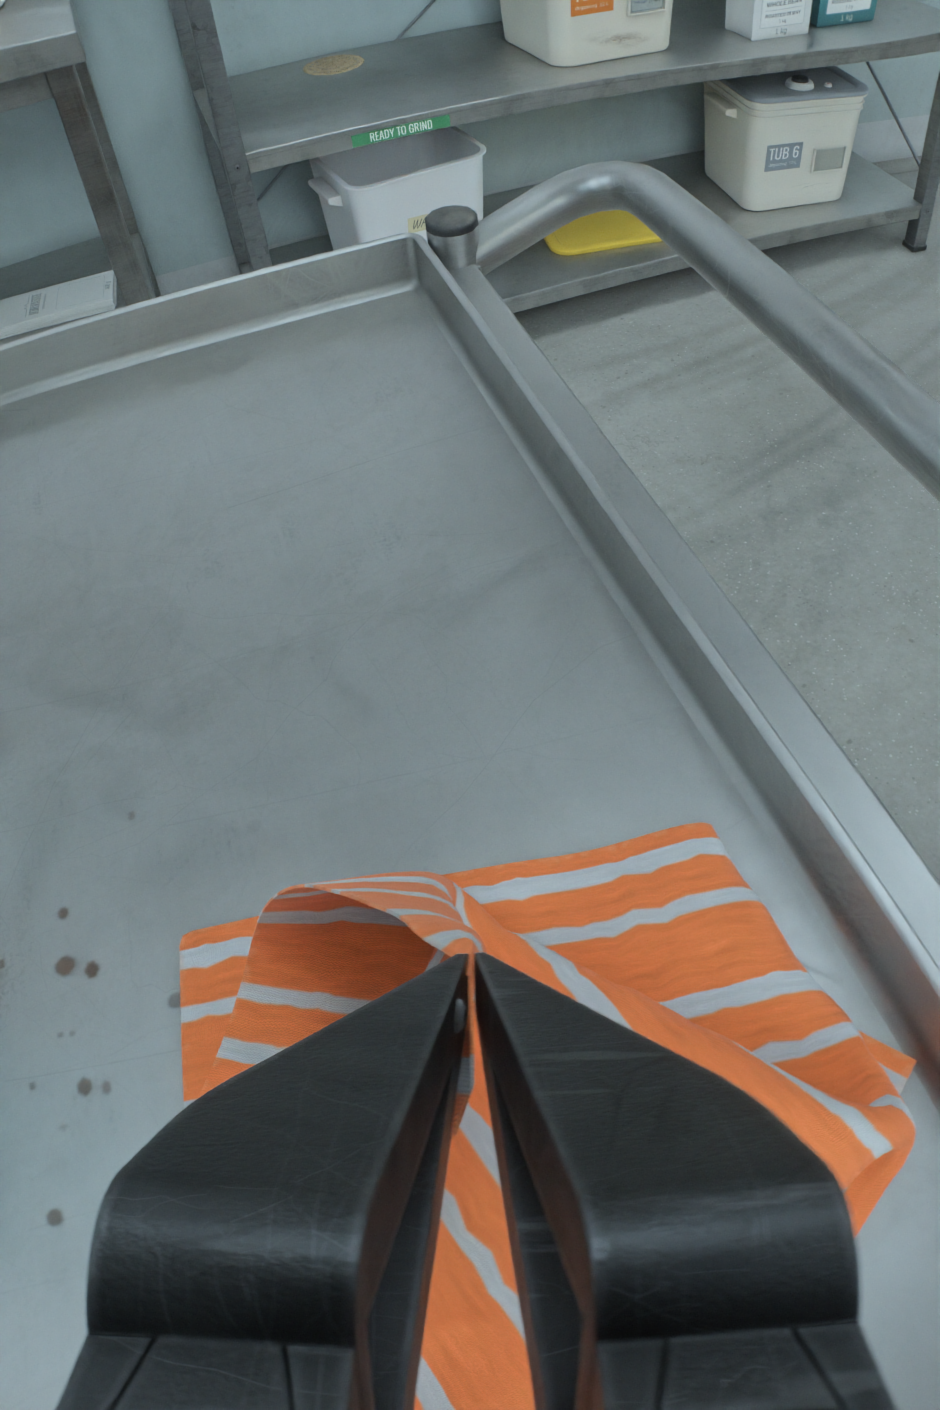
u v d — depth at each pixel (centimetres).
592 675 29.4
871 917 22.1
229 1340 6.0
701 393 177.9
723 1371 5.8
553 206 42.5
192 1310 6.0
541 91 153.3
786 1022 21.6
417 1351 9.3
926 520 152.7
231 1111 8.0
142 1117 22.1
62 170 174.7
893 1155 19.1
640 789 26.7
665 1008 21.4
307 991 23.4
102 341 41.4
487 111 153.3
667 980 22.6
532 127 202.8
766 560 149.8
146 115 173.0
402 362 40.8
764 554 150.6
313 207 199.8
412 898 18.3
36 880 26.3
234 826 26.9
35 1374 18.6
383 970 23.6
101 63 162.5
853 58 165.6
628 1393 5.7
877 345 184.0
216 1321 6.0
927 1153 20.2
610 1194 6.6
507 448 36.6
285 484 36.3
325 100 157.3
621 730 28.0
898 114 228.5
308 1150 7.3
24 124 165.3
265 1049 22.5
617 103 204.7
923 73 221.3
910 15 173.6
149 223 189.7
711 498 159.7
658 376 182.2
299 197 197.1
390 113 150.5
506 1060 10.4
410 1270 9.6
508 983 12.1
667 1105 8.1
